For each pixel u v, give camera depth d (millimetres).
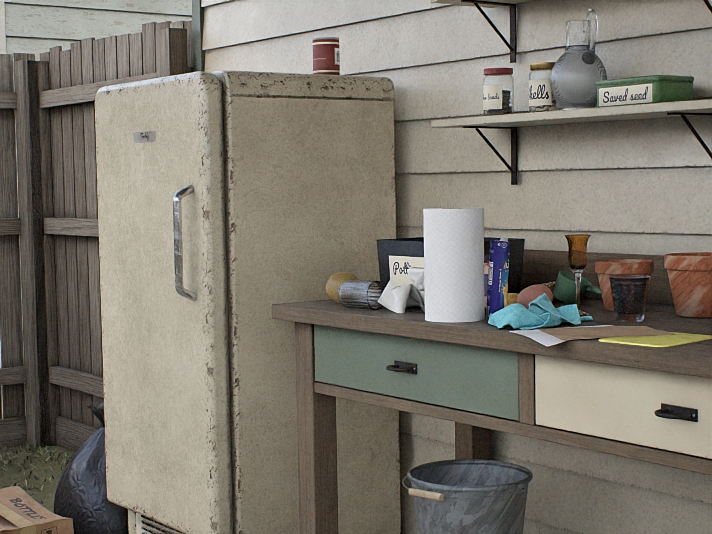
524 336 2387
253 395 3343
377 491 3605
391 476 3633
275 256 3365
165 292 3432
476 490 2842
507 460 3393
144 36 4903
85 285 5447
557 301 3015
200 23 4508
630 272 2723
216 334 3268
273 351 3375
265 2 4197
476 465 3118
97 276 5348
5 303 5679
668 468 2951
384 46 3703
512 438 3361
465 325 2553
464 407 2602
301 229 3411
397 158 3680
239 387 3316
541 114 2911
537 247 3256
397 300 2802
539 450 3281
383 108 3558
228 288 3306
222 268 3272
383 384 2814
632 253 3006
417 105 3595
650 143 2940
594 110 2782
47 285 5664
